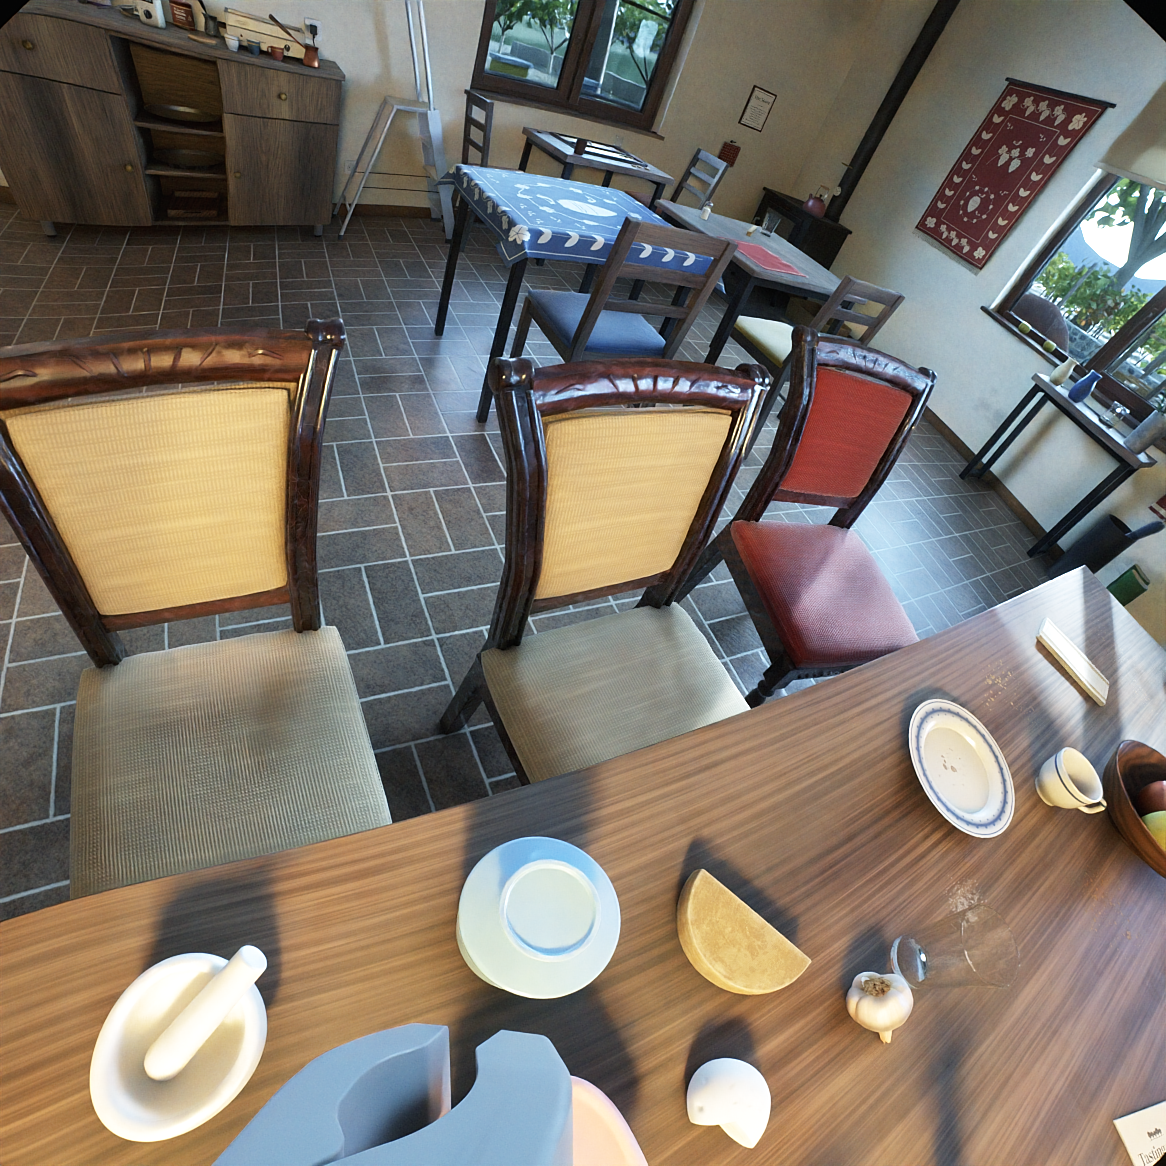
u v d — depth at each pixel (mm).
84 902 346
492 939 343
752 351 2269
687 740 603
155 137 2369
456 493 1834
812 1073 410
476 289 2839
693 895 471
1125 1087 466
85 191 2114
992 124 2771
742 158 3824
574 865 391
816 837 567
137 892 363
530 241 1555
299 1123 98
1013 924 552
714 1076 369
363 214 3211
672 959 453
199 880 385
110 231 2404
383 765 1236
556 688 928
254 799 685
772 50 3176
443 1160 90
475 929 346
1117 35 2274
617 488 831
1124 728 865
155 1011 305
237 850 636
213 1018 287
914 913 534
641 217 1981
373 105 2702
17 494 517
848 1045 431
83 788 614
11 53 1729
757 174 3982
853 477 1356
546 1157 93
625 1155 300
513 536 796
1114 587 2496
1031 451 3039
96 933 337
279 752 737
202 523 663
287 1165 87
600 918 352
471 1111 106
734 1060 385
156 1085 283
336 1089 110
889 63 3195
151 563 657
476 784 1272
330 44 2386
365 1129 115
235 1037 312
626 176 3679
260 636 840
